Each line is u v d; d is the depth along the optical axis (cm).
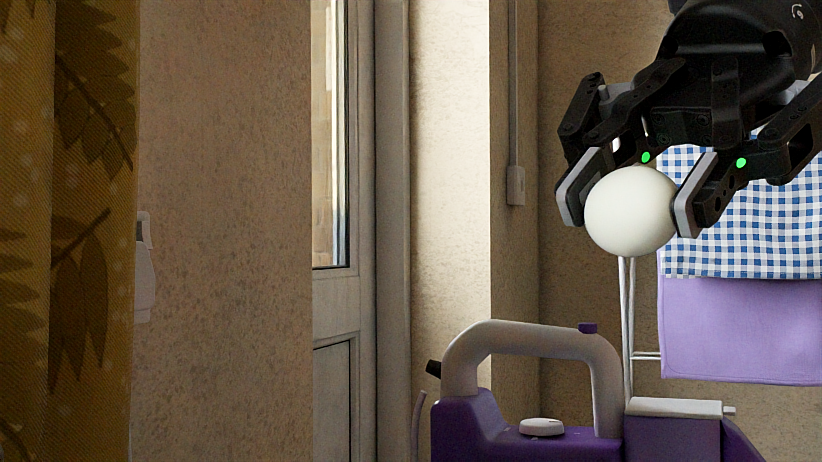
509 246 216.8
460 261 200.9
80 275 60.7
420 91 203.8
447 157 201.9
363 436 195.3
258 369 100.2
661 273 191.8
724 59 47.7
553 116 250.2
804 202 184.6
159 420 82.8
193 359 88.1
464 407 80.5
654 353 218.8
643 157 49.3
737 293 195.4
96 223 60.8
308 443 112.0
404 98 201.2
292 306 108.2
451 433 80.6
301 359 110.3
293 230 108.6
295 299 108.9
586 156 47.0
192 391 87.9
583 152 48.1
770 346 193.5
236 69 96.3
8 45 50.1
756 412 234.8
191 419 87.7
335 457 186.0
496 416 85.8
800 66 48.3
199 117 89.4
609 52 245.9
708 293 196.8
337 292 182.9
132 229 61.9
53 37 50.8
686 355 198.1
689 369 197.9
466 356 83.3
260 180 101.0
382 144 201.9
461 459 80.3
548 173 250.6
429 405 202.8
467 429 80.2
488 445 79.9
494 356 201.9
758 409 234.6
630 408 78.0
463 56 200.9
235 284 95.7
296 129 109.6
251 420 98.7
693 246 190.2
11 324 49.9
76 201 60.6
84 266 60.7
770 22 47.8
